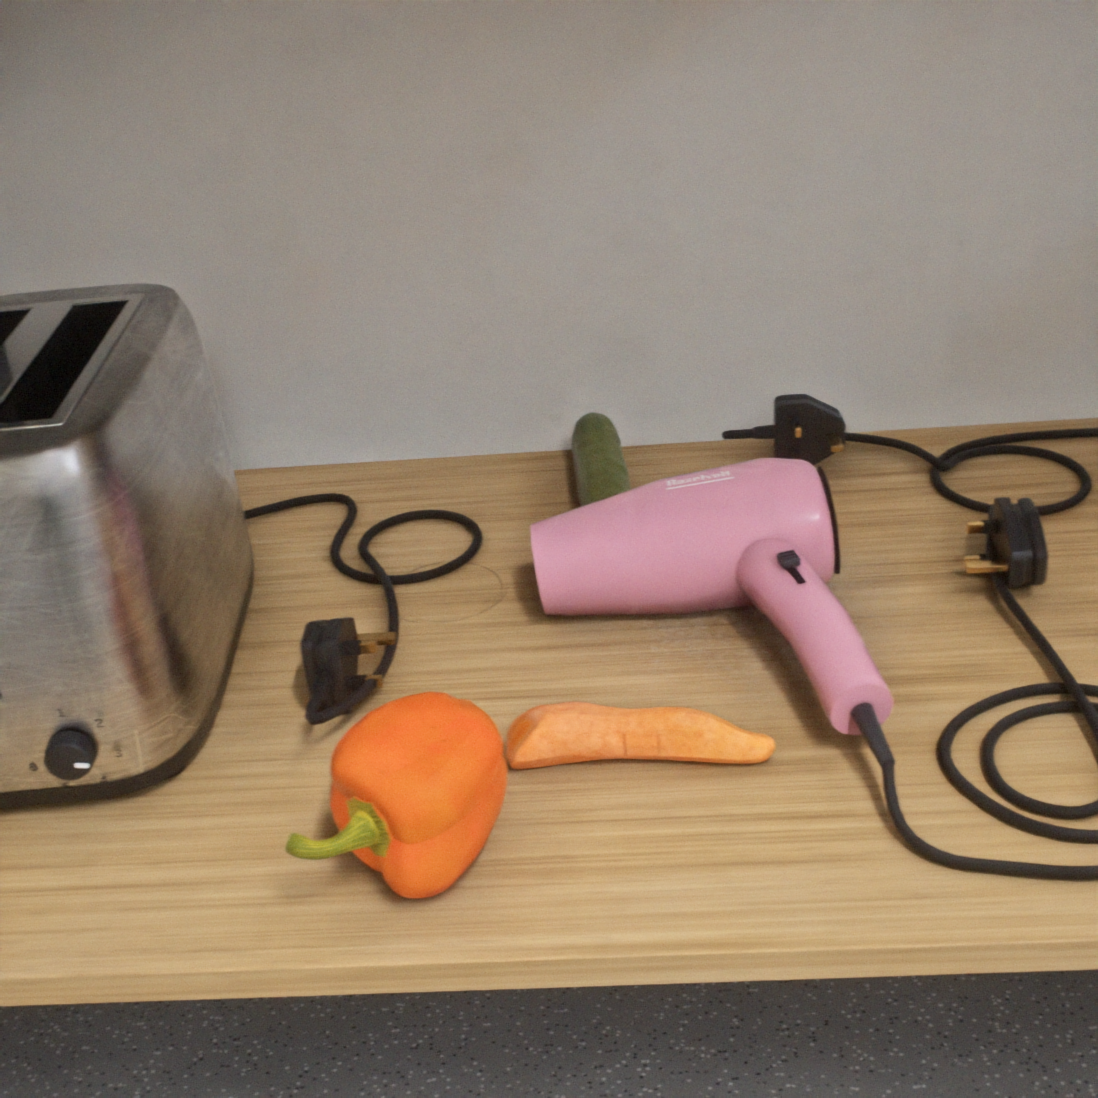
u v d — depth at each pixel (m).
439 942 0.627
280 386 1.100
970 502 0.920
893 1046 0.870
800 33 0.962
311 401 1.105
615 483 0.928
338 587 0.904
